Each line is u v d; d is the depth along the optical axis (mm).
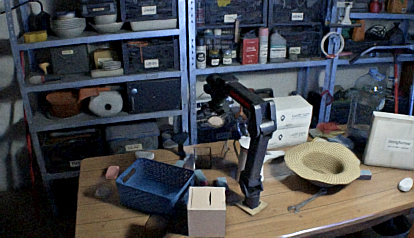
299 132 1811
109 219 1346
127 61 2099
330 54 2355
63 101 2132
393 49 2739
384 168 1628
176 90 2247
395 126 1528
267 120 1209
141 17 2014
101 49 2211
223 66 2259
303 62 2365
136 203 1386
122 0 1940
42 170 2250
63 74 2153
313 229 1289
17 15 2140
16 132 2495
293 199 1449
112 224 1321
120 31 2044
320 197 1454
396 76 2430
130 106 2219
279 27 2635
